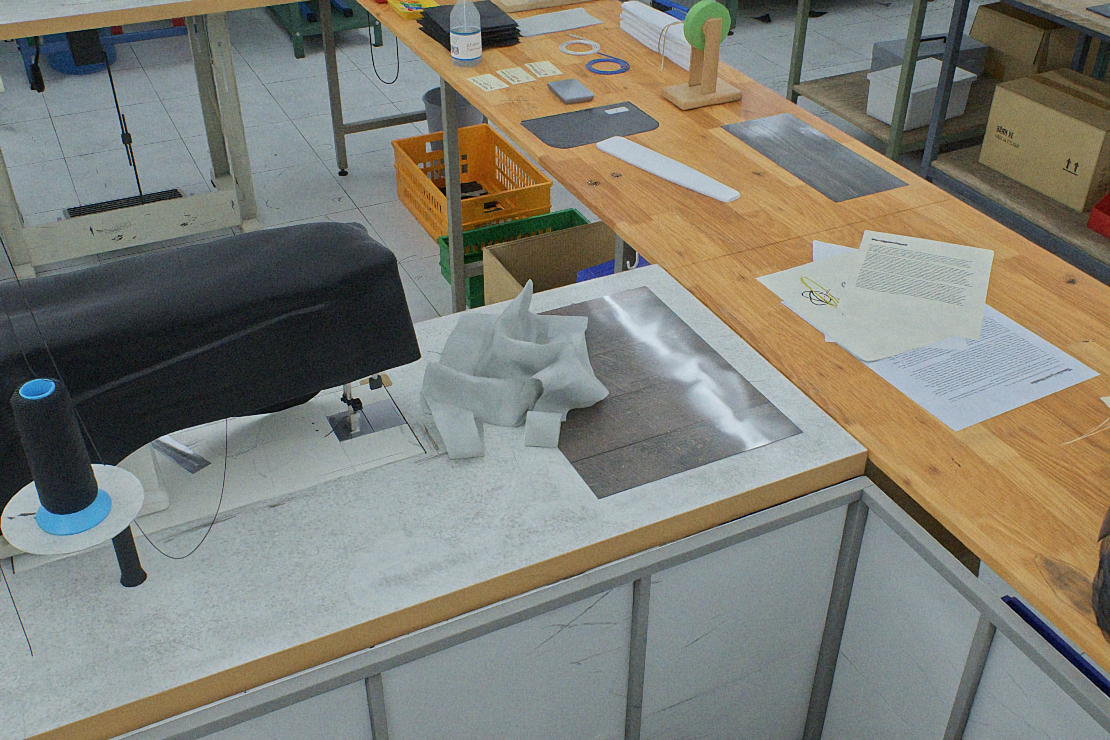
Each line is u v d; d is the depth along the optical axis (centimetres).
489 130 380.0
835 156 228.9
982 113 389.1
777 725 176.4
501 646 137.2
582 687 148.8
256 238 134.9
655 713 159.6
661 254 195.9
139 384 130.5
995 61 413.3
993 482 147.6
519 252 304.9
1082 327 178.1
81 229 332.5
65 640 124.7
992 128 348.5
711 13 241.6
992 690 139.8
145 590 130.8
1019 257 196.1
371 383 144.4
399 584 131.9
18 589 130.8
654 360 169.4
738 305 182.5
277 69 476.9
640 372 166.9
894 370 167.9
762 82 469.8
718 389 163.6
